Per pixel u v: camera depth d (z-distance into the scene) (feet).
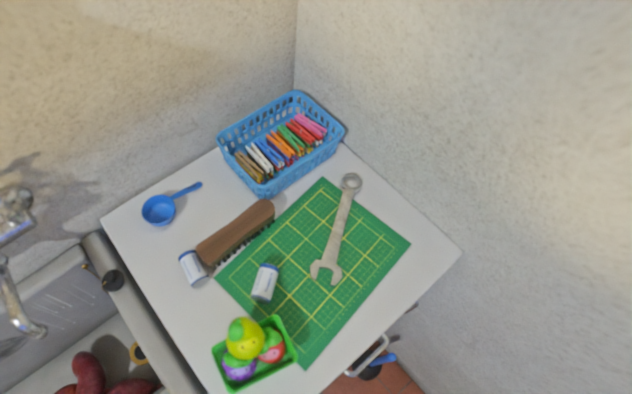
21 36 1.225
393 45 1.661
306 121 2.395
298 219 2.182
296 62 2.399
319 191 2.282
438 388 3.712
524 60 1.200
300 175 2.288
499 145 1.499
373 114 2.074
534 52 1.163
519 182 1.514
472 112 1.520
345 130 2.396
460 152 1.711
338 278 1.975
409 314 3.256
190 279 1.904
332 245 2.074
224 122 2.378
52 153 1.650
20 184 1.636
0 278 1.582
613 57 1.057
